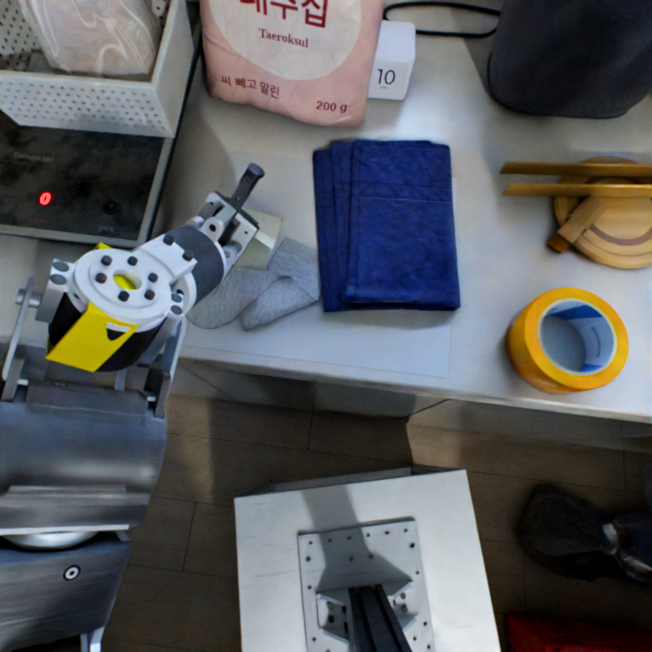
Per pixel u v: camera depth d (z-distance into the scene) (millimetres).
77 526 240
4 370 227
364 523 803
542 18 458
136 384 1034
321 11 441
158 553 1206
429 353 486
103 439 242
